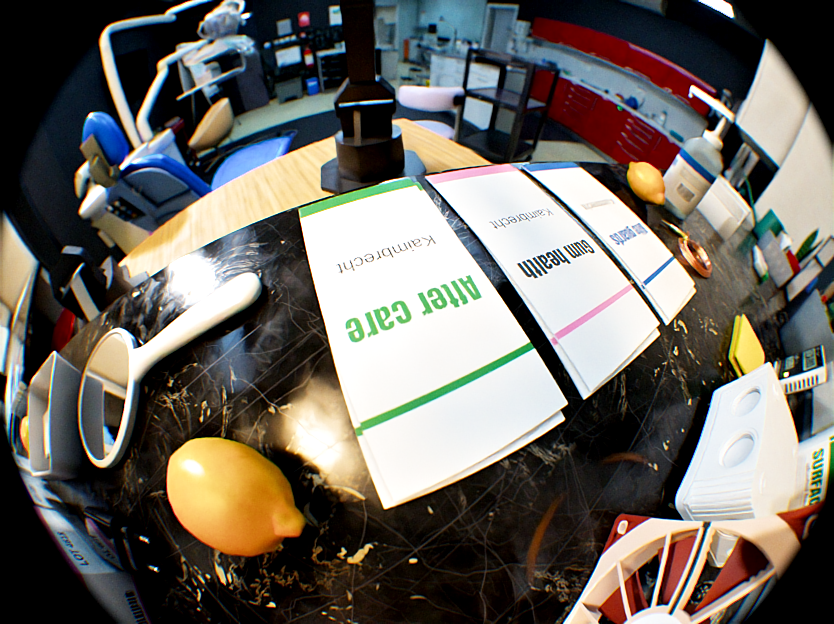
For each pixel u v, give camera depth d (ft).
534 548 0.275
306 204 0.616
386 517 0.300
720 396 0.343
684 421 0.372
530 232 0.590
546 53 9.067
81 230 1.732
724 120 0.367
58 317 1.257
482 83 6.629
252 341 0.418
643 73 4.996
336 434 0.356
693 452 0.333
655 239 0.662
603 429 0.374
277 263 0.511
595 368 0.422
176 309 0.435
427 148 1.680
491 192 0.663
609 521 0.288
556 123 10.390
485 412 0.378
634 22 3.730
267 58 8.597
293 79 10.455
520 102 4.597
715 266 0.685
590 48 6.207
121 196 1.109
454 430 0.362
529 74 3.908
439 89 3.458
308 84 11.074
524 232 0.587
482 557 0.272
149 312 0.423
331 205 0.599
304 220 0.568
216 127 5.692
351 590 0.231
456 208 0.613
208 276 0.486
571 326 0.464
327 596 0.219
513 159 6.216
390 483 0.318
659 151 6.219
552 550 0.272
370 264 0.506
